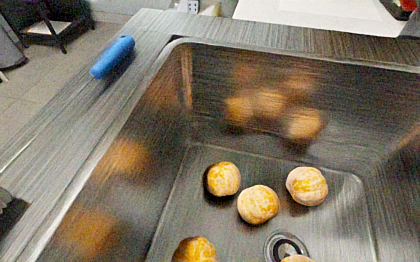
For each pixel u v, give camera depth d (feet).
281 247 1.171
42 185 0.558
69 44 6.453
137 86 0.798
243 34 1.025
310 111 1.132
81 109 0.723
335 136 1.225
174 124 1.187
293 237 1.207
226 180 1.203
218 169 1.236
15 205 0.526
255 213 1.106
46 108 0.725
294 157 1.463
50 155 0.613
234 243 1.191
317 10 2.230
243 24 1.085
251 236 1.213
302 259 0.981
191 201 1.333
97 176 0.609
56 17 6.554
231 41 0.988
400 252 1.008
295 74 0.991
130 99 0.754
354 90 0.980
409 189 1.028
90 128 0.673
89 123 0.685
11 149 0.625
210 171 1.242
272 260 1.139
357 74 0.920
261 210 1.100
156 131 0.960
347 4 2.323
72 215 0.541
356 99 1.013
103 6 6.911
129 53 0.925
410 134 1.060
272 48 0.955
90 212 0.611
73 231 0.557
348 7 2.277
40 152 0.619
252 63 1.001
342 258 1.150
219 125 1.398
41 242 0.478
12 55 5.589
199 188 1.384
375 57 0.914
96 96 0.761
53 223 0.502
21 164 0.595
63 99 0.752
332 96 1.032
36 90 5.201
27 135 0.656
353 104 1.037
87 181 0.572
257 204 1.107
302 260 0.974
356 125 1.129
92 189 0.599
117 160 0.694
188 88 1.198
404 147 1.102
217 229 1.235
